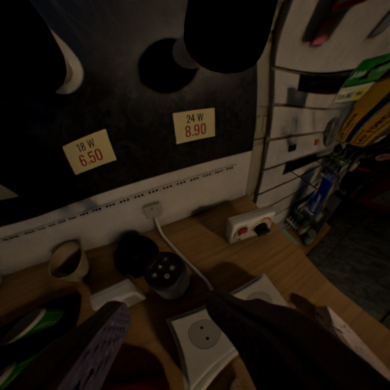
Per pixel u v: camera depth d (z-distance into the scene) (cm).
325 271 93.2
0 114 15.2
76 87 16.0
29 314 19.6
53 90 10.1
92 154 23.8
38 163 19.5
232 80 25.6
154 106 23.8
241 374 16.1
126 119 23.2
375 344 18.4
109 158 25.6
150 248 33.8
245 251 33.7
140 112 23.4
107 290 21.9
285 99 32.5
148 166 29.8
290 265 28.8
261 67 26.8
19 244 25.9
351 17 26.9
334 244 110.2
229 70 13.7
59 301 23.8
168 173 33.1
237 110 30.1
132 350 18.4
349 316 19.8
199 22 9.5
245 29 9.1
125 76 18.9
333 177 45.5
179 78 22.3
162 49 18.1
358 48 32.3
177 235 39.1
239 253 33.5
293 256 30.4
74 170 23.7
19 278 28.5
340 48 29.8
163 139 27.9
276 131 37.8
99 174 26.4
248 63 12.3
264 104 33.4
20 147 17.3
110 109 21.1
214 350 15.2
